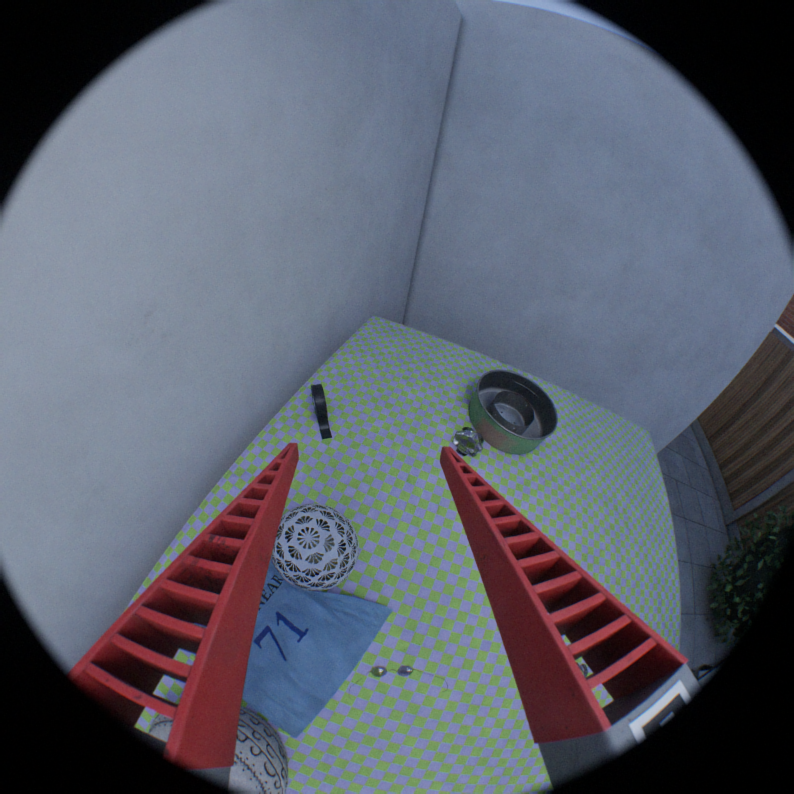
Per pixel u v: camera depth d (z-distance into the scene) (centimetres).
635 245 92.2
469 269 148.0
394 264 126.9
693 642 53.4
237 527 6.5
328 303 84.6
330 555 32.4
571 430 72.6
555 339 151.3
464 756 16.0
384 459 58.7
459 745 17.9
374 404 69.8
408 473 57.0
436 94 74.0
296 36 19.2
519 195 107.4
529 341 160.8
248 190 36.8
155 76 9.7
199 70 13.7
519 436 57.2
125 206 18.9
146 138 15.5
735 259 56.4
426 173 110.3
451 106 86.4
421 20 34.1
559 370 163.2
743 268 54.9
